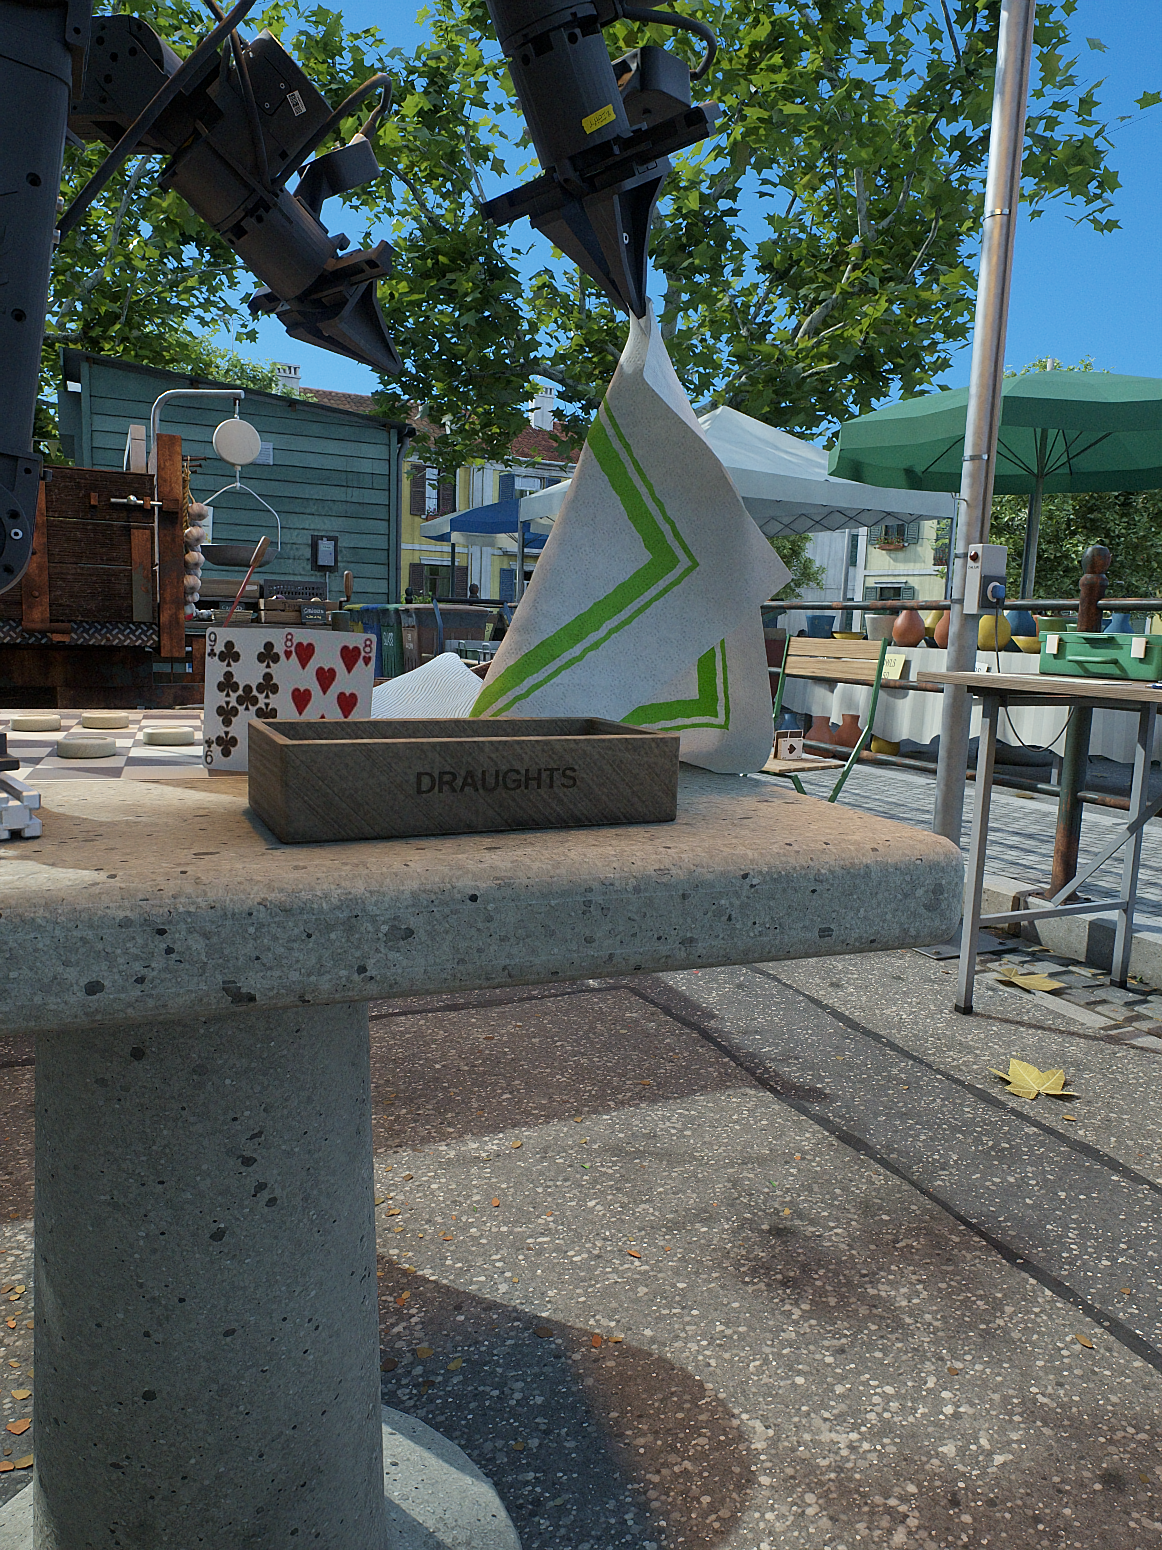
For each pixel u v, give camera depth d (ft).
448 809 1.560
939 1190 5.173
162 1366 2.148
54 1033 2.151
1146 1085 6.490
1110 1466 3.478
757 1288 4.352
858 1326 4.136
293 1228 2.235
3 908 1.199
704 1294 4.300
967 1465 3.461
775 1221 4.850
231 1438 2.201
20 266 1.528
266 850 1.426
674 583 2.155
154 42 2.185
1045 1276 4.500
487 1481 3.123
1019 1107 6.122
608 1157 5.378
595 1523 3.187
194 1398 2.167
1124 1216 4.998
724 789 2.113
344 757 1.479
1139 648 7.161
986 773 7.351
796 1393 3.760
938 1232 4.808
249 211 2.320
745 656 2.287
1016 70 8.373
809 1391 3.772
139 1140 2.098
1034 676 7.331
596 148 1.995
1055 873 9.461
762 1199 5.034
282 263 2.377
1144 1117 6.051
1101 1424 3.664
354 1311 2.420
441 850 1.464
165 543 8.296
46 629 7.946
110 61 2.177
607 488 2.136
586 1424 3.579
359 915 1.340
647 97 2.088
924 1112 6.014
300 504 28.089
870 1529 3.200
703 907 1.524
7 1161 5.133
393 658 22.588
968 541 8.907
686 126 1.869
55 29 1.515
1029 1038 7.187
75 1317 2.176
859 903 1.625
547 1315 4.135
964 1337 4.093
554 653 2.096
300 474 27.977
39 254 1.540
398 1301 4.184
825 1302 4.277
